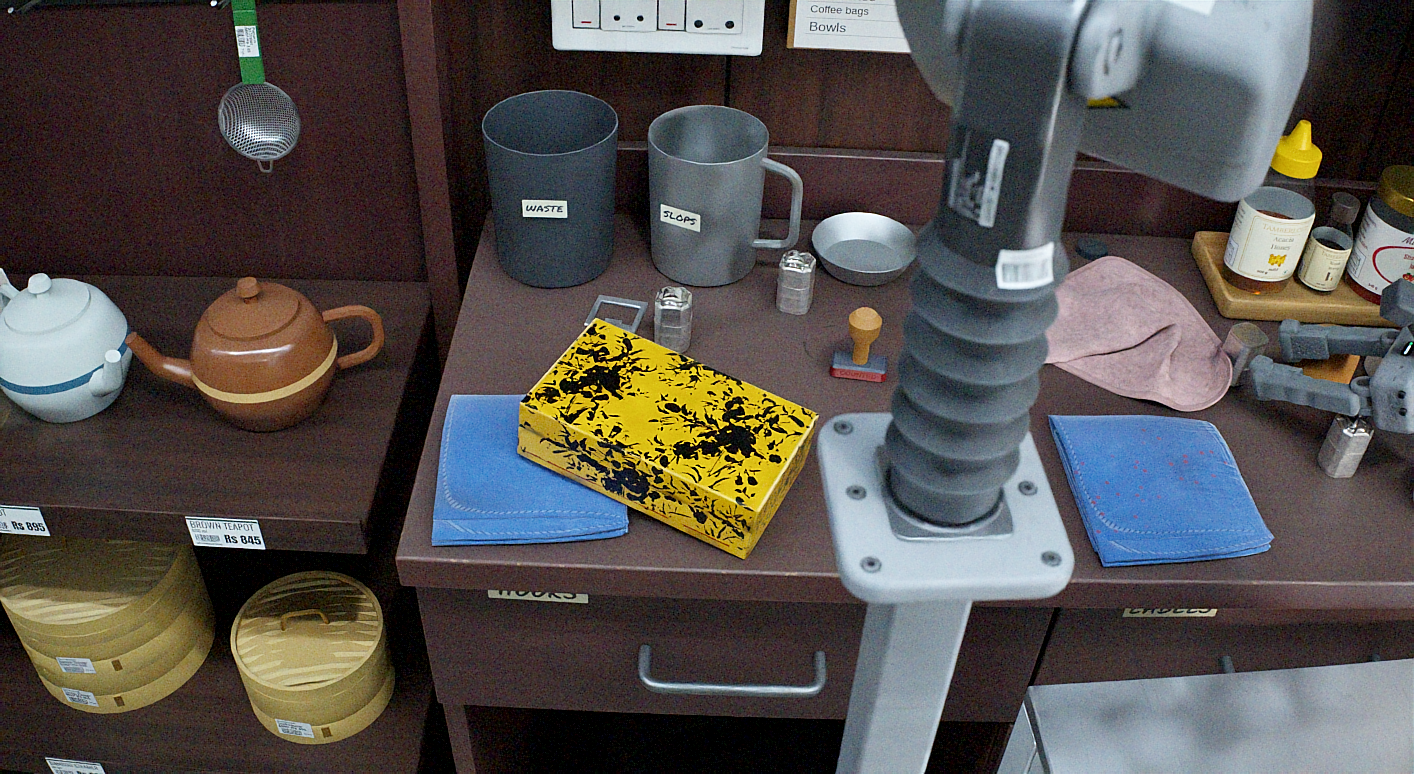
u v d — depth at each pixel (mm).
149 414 1080
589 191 1039
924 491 316
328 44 1073
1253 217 1061
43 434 1056
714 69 1106
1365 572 863
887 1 1034
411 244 1209
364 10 1053
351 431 1070
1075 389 1010
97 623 1143
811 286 1066
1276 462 949
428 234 1154
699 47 1046
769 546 876
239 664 1175
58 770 1183
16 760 1179
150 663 1209
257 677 1165
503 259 1100
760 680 976
